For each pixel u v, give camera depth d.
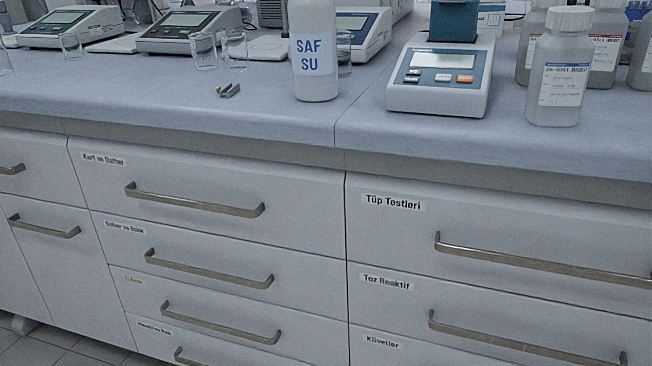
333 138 0.659
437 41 0.749
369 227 0.755
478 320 0.764
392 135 0.625
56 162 0.965
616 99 0.683
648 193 0.583
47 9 1.377
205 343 1.084
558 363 0.747
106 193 0.954
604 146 0.544
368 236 0.764
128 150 0.878
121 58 1.077
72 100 0.815
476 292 0.739
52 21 1.228
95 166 0.927
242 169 0.795
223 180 0.821
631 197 0.593
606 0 0.672
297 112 0.694
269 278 0.878
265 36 1.164
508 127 0.607
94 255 1.077
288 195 0.784
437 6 0.722
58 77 0.946
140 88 0.847
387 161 0.695
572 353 0.694
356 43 0.904
